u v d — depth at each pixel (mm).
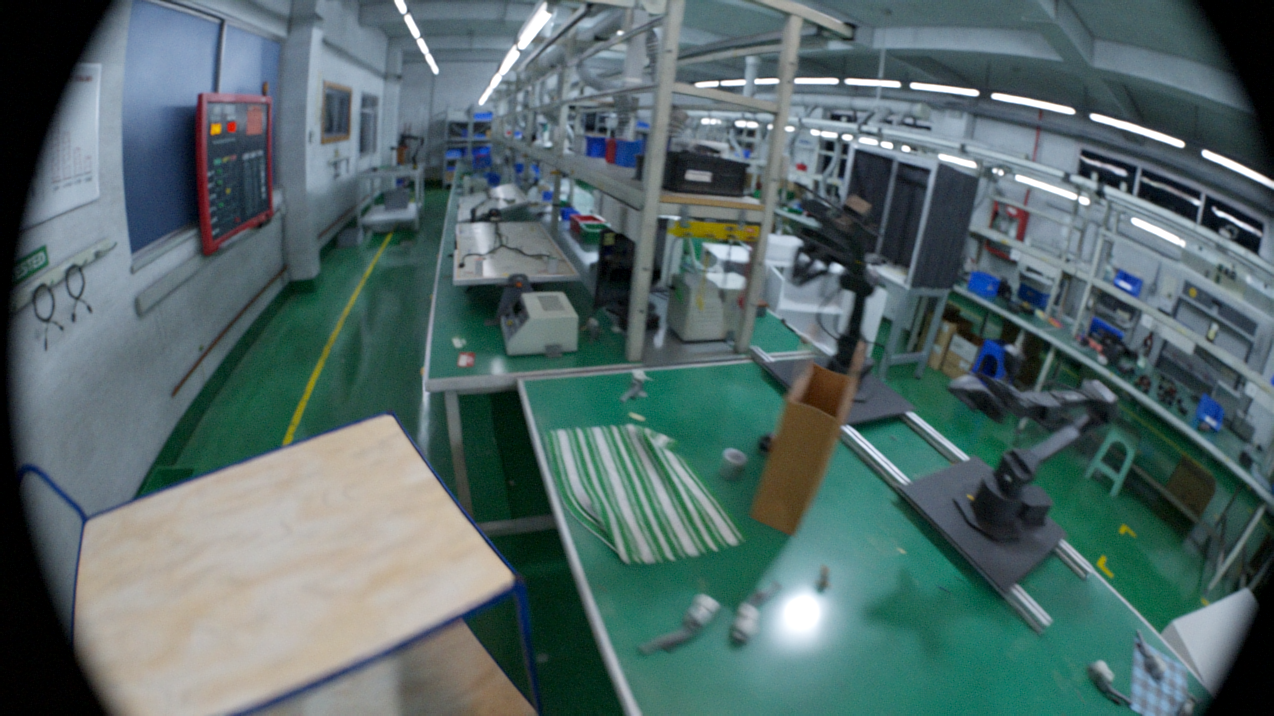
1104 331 2982
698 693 596
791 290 3644
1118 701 438
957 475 1077
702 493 1008
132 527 510
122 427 1171
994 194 3658
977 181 2901
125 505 540
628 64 1476
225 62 1849
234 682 389
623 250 1752
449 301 1811
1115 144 3529
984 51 3396
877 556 870
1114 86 2623
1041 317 3145
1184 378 3266
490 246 1994
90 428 929
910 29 4178
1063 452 2789
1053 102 3602
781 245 3110
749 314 1619
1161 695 403
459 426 1400
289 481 781
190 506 626
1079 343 2568
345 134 5398
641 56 1476
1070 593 726
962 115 5904
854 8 4202
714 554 859
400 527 760
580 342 1610
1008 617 698
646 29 1251
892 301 4211
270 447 1943
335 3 3668
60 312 748
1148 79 1878
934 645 663
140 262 1319
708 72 9979
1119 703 434
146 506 570
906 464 1172
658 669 630
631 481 1017
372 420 1020
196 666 374
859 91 8180
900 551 882
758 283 1576
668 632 694
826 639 691
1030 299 3635
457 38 7733
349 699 865
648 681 609
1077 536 1951
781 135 1361
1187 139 2146
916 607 746
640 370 1408
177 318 1736
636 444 1124
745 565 839
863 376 1408
